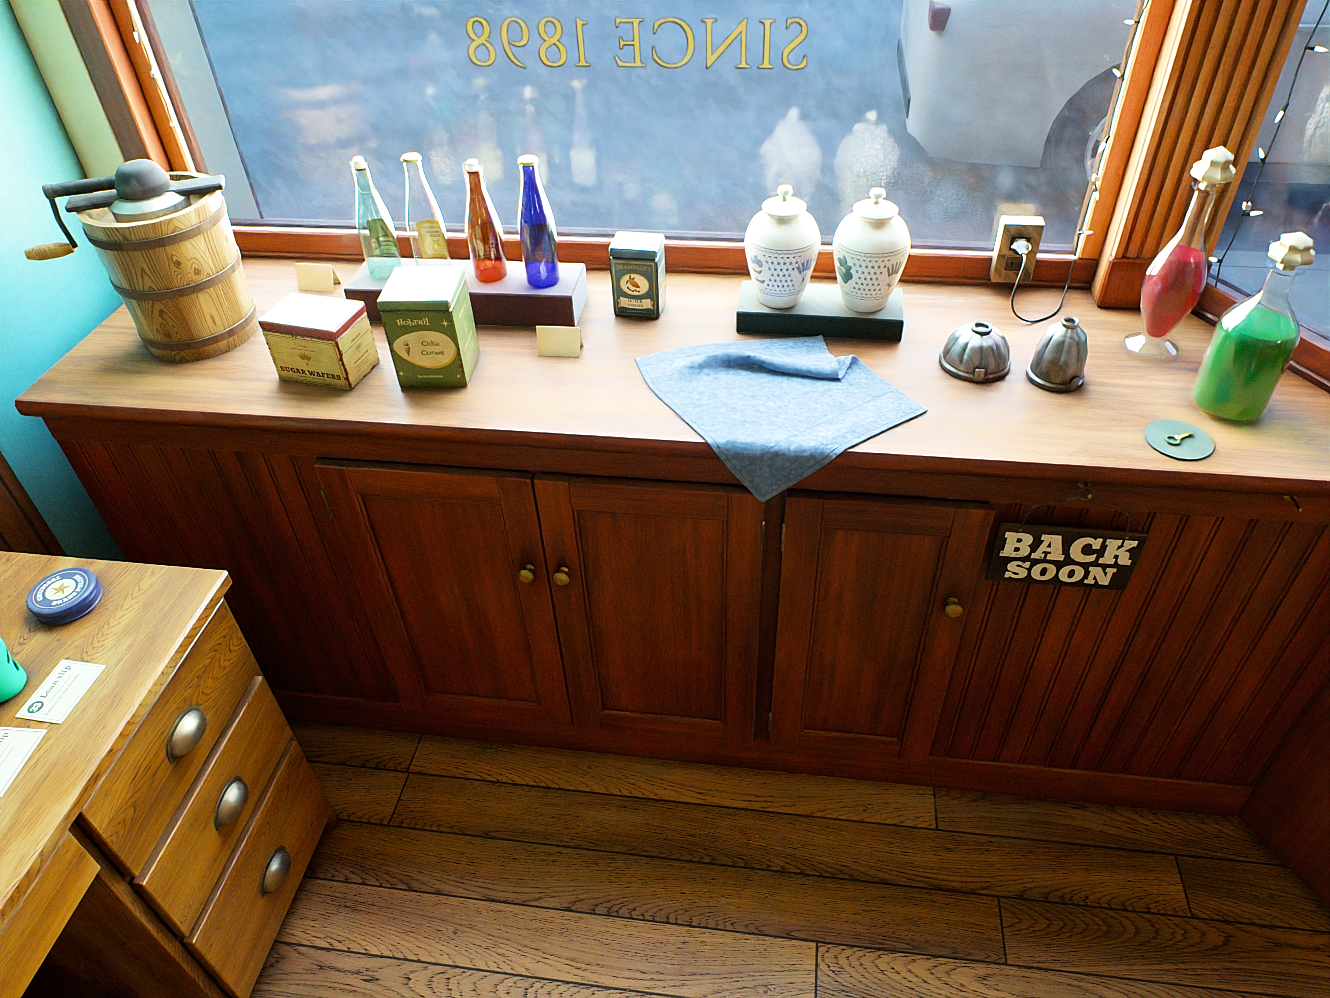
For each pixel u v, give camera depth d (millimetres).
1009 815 2003
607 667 1918
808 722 1947
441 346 1548
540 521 1654
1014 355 1630
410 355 1561
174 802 1434
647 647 1857
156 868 1401
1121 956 1772
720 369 1612
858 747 1969
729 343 1678
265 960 1814
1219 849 1929
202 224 1571
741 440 1461
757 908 1865
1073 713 1832
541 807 2052
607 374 1622
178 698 1428
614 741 2106
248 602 1962
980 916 1839
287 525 1784
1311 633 1604
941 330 1699
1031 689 1802
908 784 2059
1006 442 1447
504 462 1595
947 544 1558
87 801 1250
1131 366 1594
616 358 1660
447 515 1687
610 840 1988
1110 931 1808
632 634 1837
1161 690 1753
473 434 1518
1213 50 1440
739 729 1984
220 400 1598
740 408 1527
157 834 1398
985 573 1617
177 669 1421
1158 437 1439
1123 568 1527
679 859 1948
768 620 1774
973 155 4149
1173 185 1585
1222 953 1769
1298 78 3666
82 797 1233
